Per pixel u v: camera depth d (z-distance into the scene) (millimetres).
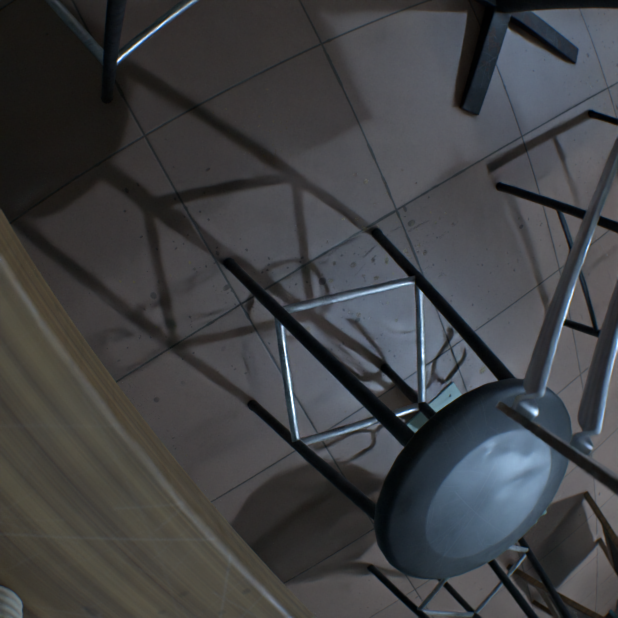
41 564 187
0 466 170
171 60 996
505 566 1887
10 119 926
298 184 1162
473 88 1189
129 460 185
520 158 1322
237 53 1032
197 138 1064
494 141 1282
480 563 729
